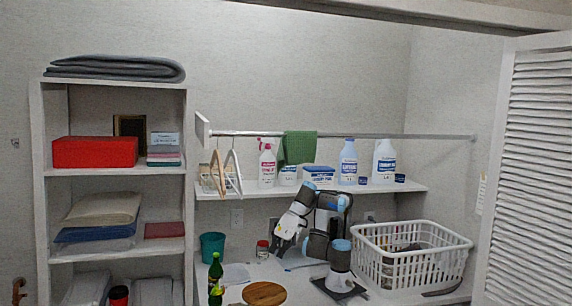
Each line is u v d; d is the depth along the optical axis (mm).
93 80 1378
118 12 1721
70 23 1669
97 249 1499
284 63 2004
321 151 2149
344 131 2176
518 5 1253
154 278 1882
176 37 1816
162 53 1807
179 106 1868
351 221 2230
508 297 1347
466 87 1812
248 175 2034
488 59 1687
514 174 1328
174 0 1788
